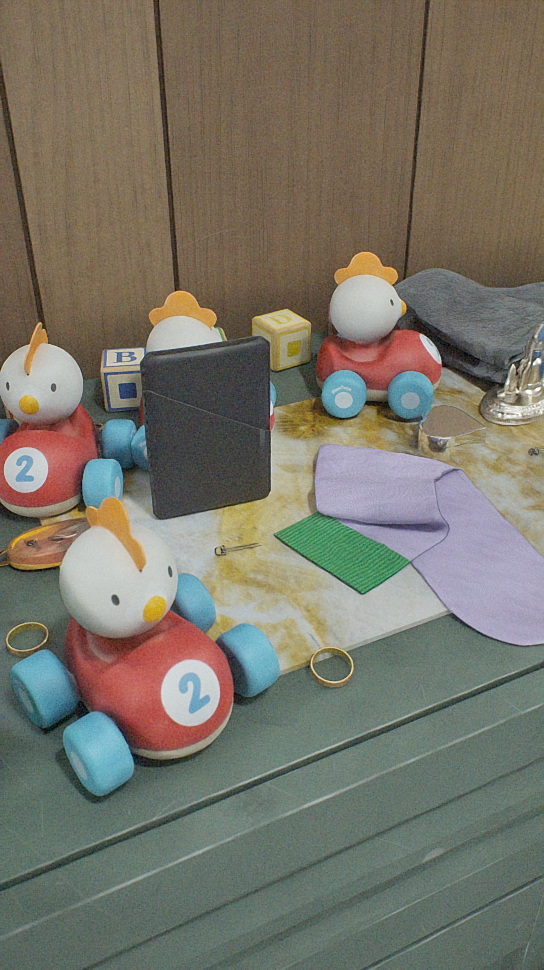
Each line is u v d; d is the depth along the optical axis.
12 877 0.308
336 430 0.565
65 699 0.350
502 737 0.376
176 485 0.470
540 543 0.463
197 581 0.393
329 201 0.653
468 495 0.497
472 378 0.627
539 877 0.479
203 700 0.332
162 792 0.337
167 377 0.434
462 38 0.634
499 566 0.443
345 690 0.381
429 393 0.557
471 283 0.670
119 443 0.510
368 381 0.578
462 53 0.640
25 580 0.444
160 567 0.332
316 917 0.400
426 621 0.416
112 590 0.322
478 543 0.460
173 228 0.612
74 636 0.361
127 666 0.334
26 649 0.403
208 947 0.358
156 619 0.329
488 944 0.491
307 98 0.605
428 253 0.719
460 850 0.431
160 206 0.597
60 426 0.499
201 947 0.357
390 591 0.431
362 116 0.630
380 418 0.578
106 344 0.632
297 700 0.376
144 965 0.347
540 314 0.625
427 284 0.659
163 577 0.332
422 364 0.574
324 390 0.566
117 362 0.581
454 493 0.499
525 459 0.534
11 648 0.397
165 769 0.346
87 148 0.556
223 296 0.654
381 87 0.625
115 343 0.634
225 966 0.385
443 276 0.669
